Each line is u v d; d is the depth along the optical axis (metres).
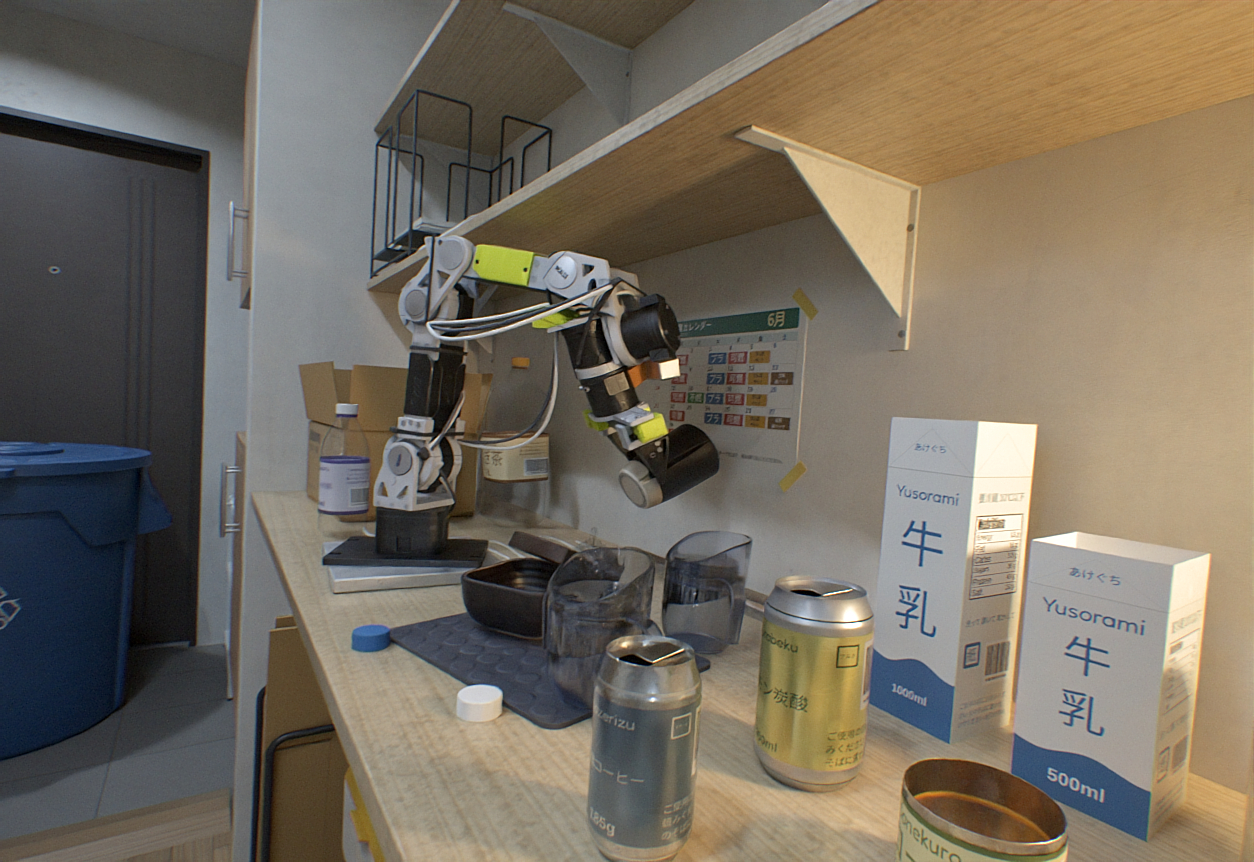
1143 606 0.368
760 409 0.795
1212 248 0.442
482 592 0.597
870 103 0.464
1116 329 0.487
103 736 1.973
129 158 2.502
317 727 1.212
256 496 1.318
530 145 1.367
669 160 0.593
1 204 2.329
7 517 1.770
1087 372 0.502
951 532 0.465
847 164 0.569
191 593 2.647
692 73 0.923
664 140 0.549
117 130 2.416
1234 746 0.428
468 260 0.764
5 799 1.666
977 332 0.574
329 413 1.151
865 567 0.665
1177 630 0.373
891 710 0.503
